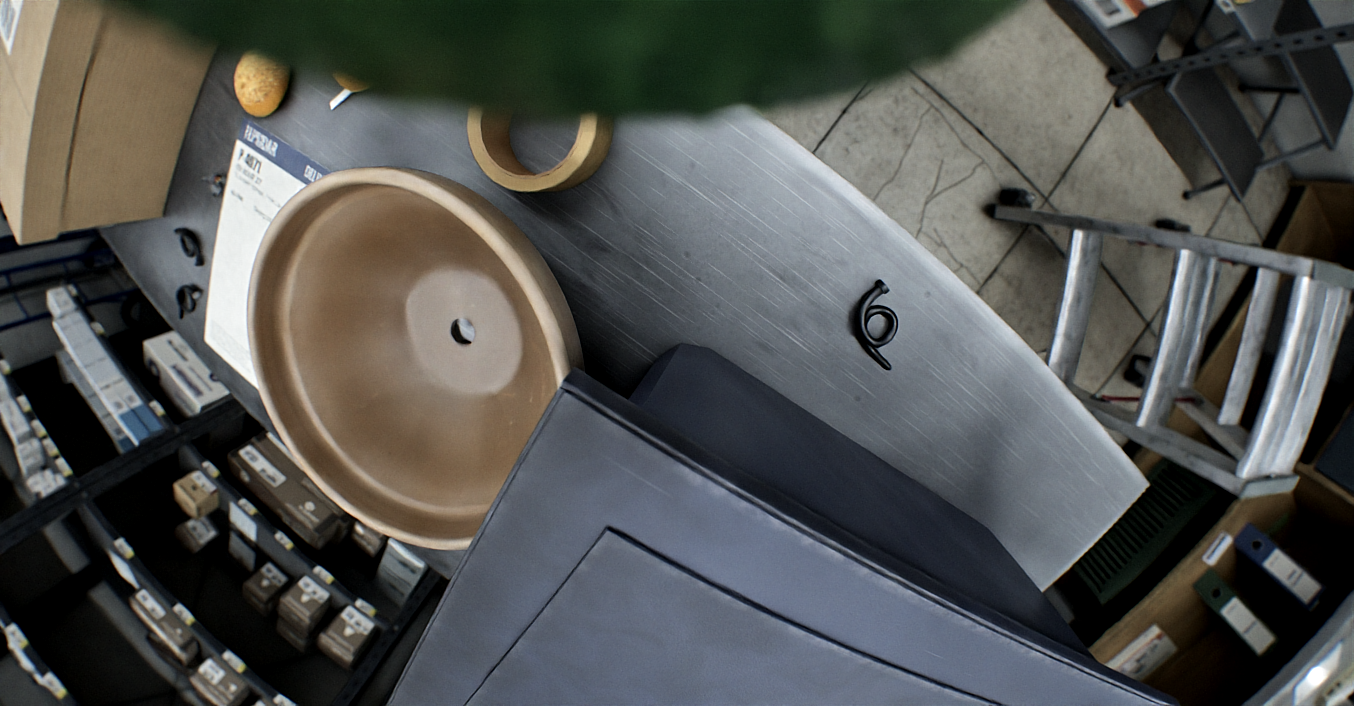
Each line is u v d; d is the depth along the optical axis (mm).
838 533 163
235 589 1190
